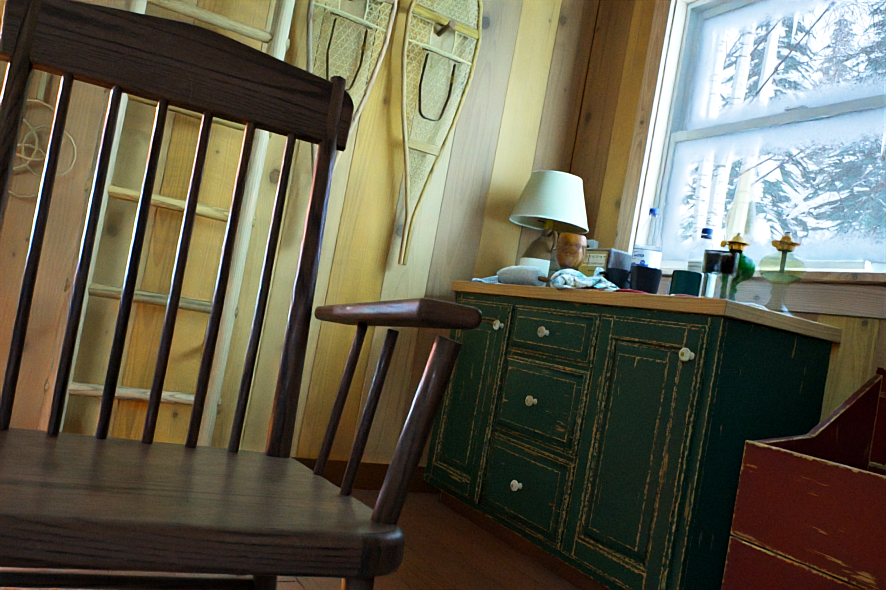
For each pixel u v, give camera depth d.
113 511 0.605
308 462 2.612
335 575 0.643
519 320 2.341
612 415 1.911
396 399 2.766
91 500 0.630
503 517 2.248
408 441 0.716
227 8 2.395
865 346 1.889
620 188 2.806
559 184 2.687
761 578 1.520
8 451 0.789
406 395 2.788
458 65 2.817
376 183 2.680
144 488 0.709
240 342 2.473
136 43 1.092
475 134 2.870
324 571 0.638
